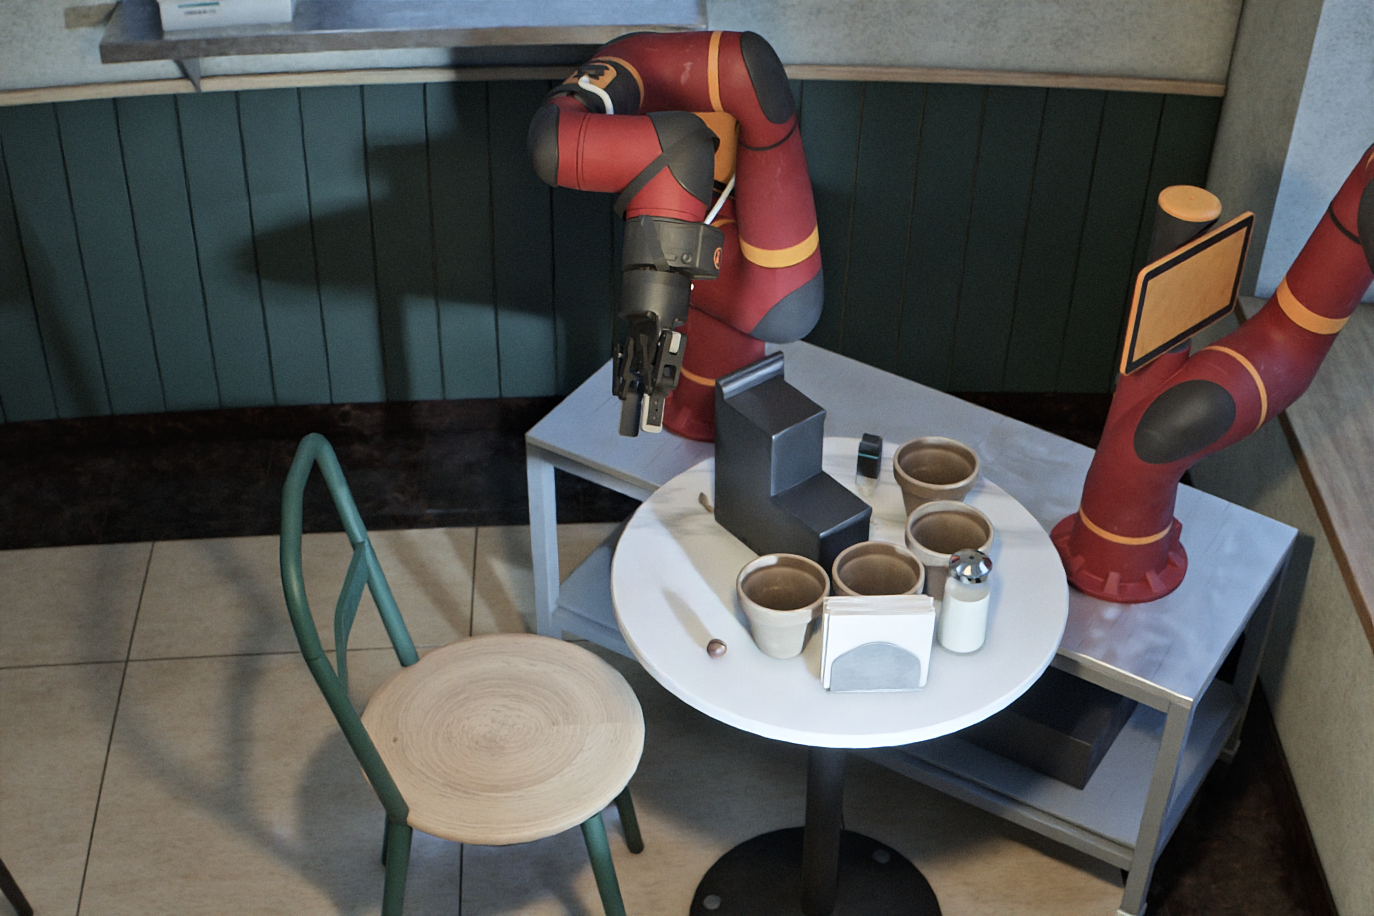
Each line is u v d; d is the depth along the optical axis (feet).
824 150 11.283
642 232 6.489
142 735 10.265
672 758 10.751
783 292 8.508
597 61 7.144
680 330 9.359
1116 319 12.653
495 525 11.773
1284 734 11.126
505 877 10.041
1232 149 11.429
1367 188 7.694
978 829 10.758
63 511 11.322
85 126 10.027
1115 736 10.296
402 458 12.062
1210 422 8.538
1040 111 11.351
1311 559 10.540
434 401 12.086
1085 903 10.536
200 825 9.933
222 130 10.283
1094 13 10.942
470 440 12.267
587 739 8.704
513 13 9.860
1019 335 12.612
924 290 12.203
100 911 9.473
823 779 9.218
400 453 12.091
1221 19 11.111
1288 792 10.998
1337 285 8.440
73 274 10.735
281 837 9.971
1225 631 9.321
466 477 12.025
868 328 12.347
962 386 12.846
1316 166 10.593
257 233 10.855
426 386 11.977
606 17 9.940
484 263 11.388
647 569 8.220
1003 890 10.507
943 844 10.650
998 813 10.036
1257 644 10.417
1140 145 11.659
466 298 11.549
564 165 6.461
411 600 11.245
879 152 11.367
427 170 10.816
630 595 8.102
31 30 9.524
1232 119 11.392
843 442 8.971
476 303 11.593
